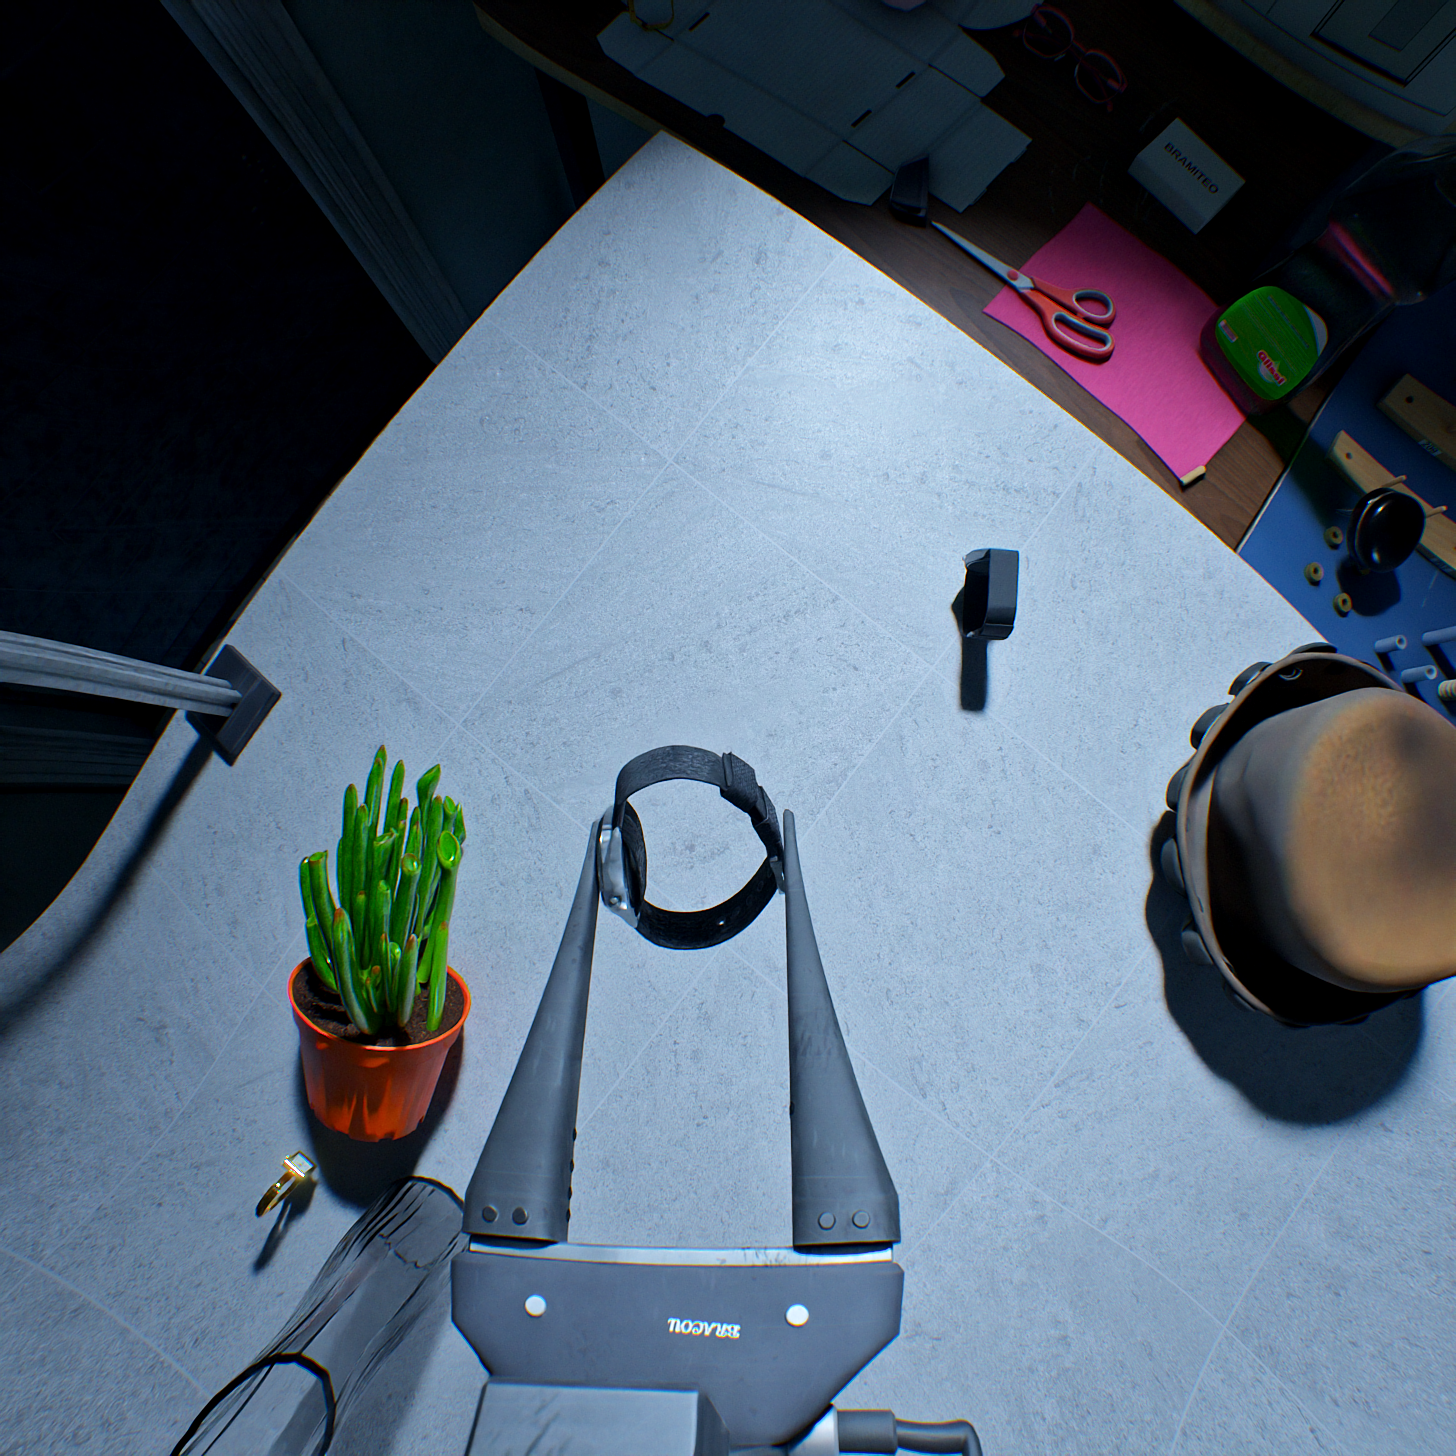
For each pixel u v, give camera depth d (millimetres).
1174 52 814
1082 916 606
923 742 617
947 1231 586
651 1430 127
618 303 645
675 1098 596
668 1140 593
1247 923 570
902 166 781
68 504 1554
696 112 806
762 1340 190
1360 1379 578
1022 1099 595
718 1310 195
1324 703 512
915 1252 585
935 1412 573
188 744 617
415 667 622
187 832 611
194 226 1605
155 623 1532
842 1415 187
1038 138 805
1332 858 479
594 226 651
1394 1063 594
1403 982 474
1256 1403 575
